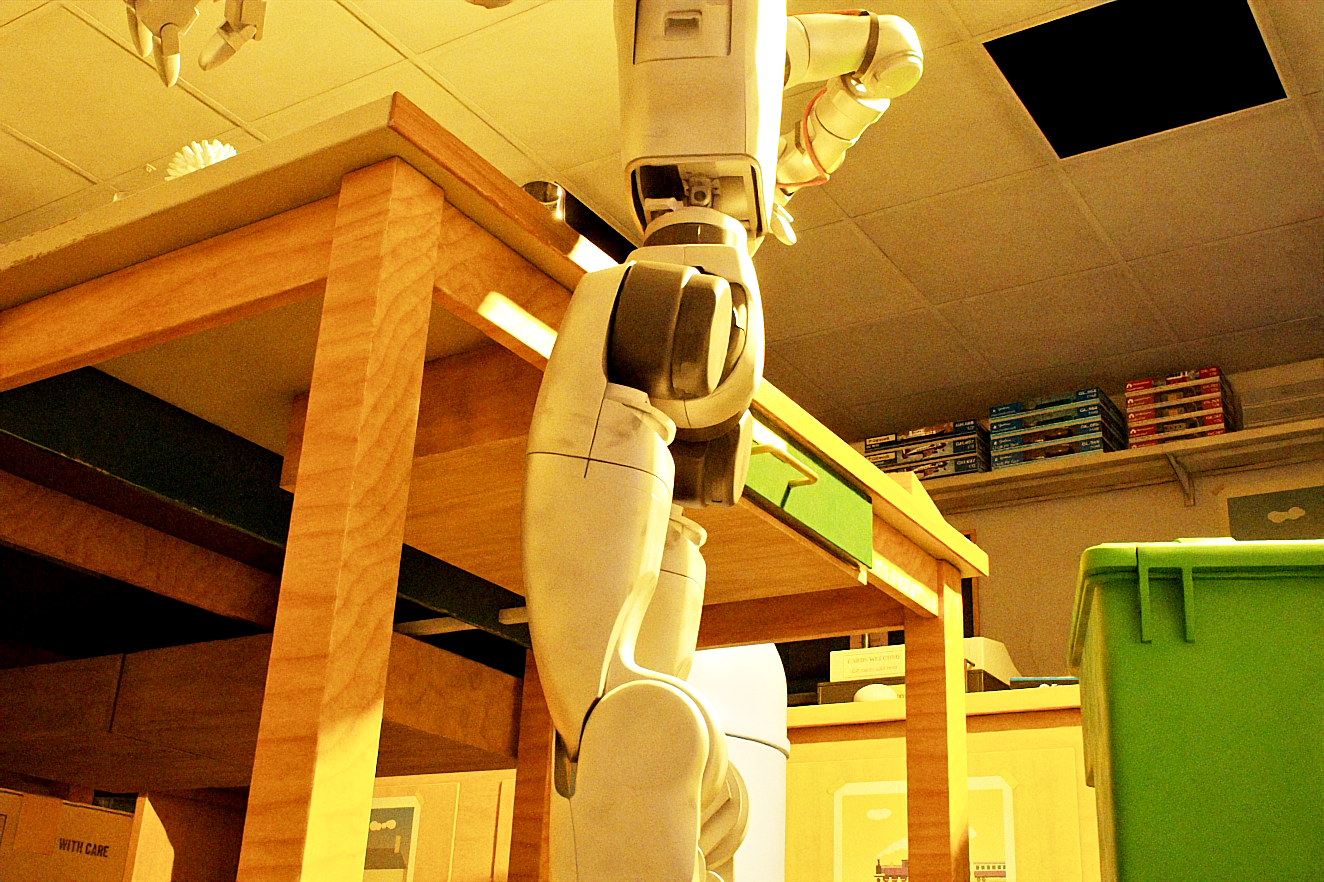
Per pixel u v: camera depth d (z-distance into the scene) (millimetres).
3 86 3924
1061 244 4331
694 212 1213
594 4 3472
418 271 1166
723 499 1273
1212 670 1724
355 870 1001
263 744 1020
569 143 4007
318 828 980
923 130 3850
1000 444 5088
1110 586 1790
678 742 936
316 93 3867
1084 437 4920
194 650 2256
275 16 3585
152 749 2414
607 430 1018
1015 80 3635
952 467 5161
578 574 990
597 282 1069
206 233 1305
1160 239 4271
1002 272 4501
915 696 1948
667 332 1042
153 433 1643
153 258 1350
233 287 1264
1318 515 4711
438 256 1207
